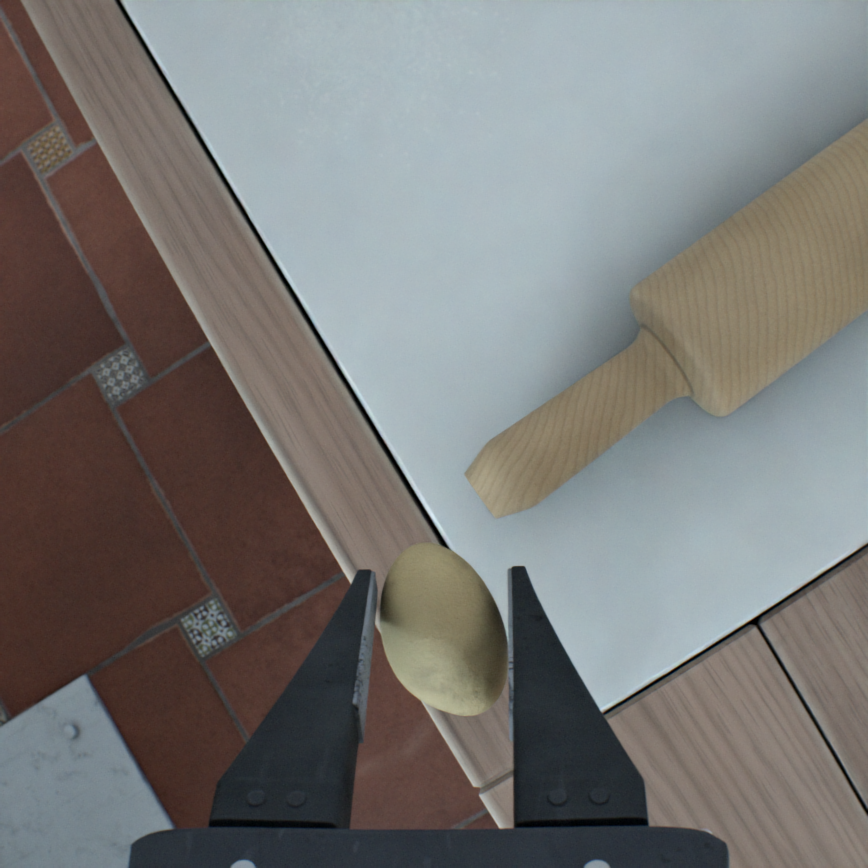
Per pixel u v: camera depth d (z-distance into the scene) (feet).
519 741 0.898
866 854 1.244
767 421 1.306
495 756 1.306
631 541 1.312
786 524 1.293
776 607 1.291
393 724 4.319
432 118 1.386
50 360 4.616
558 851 0.778
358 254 1.380
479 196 1.370
